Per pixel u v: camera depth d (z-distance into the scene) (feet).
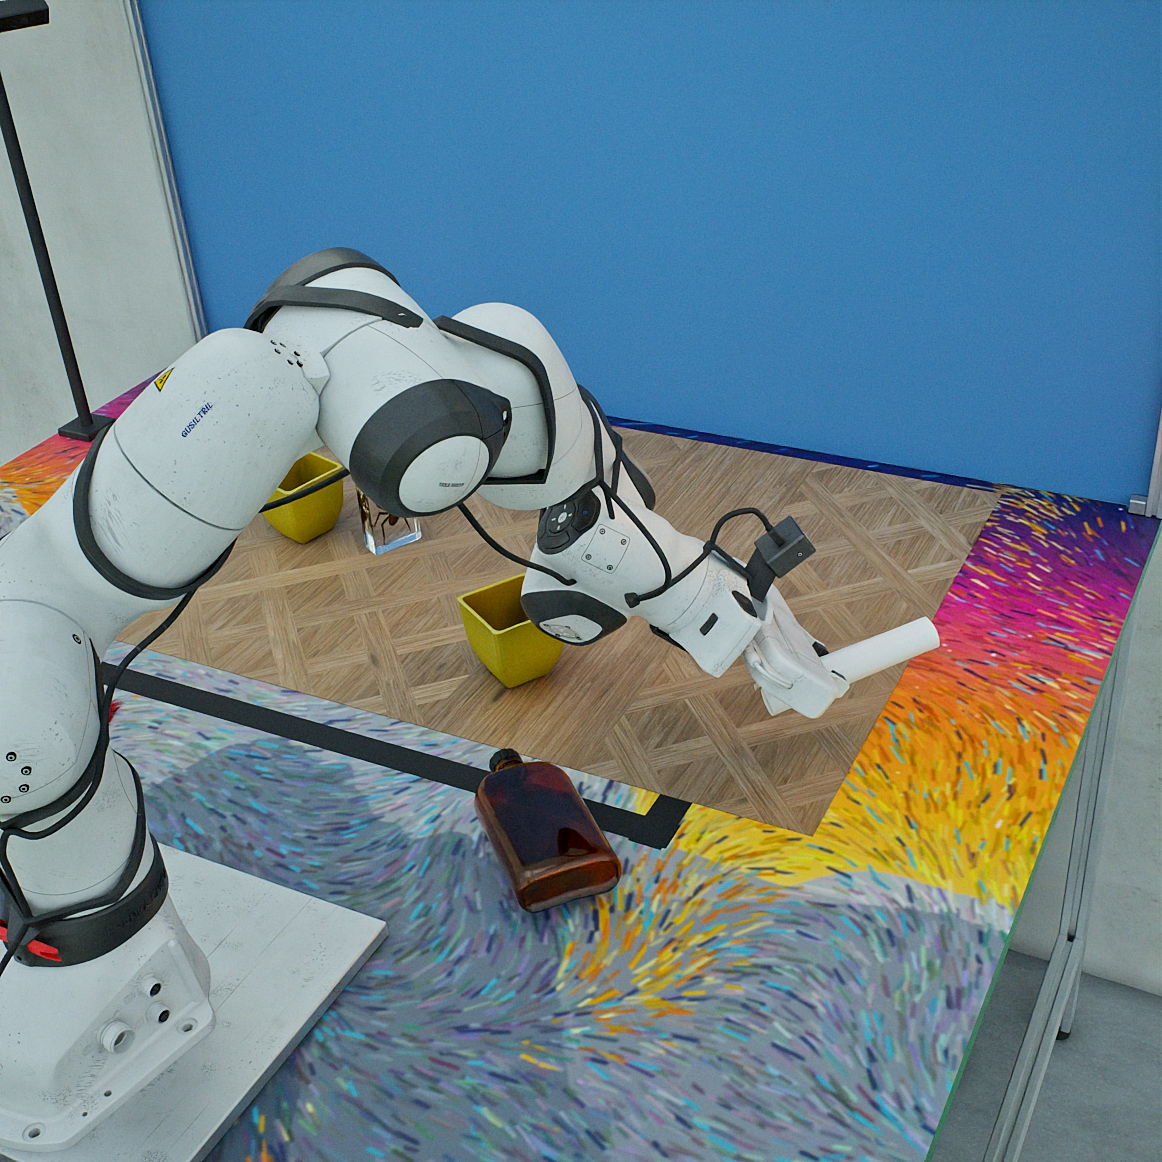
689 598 4.310
